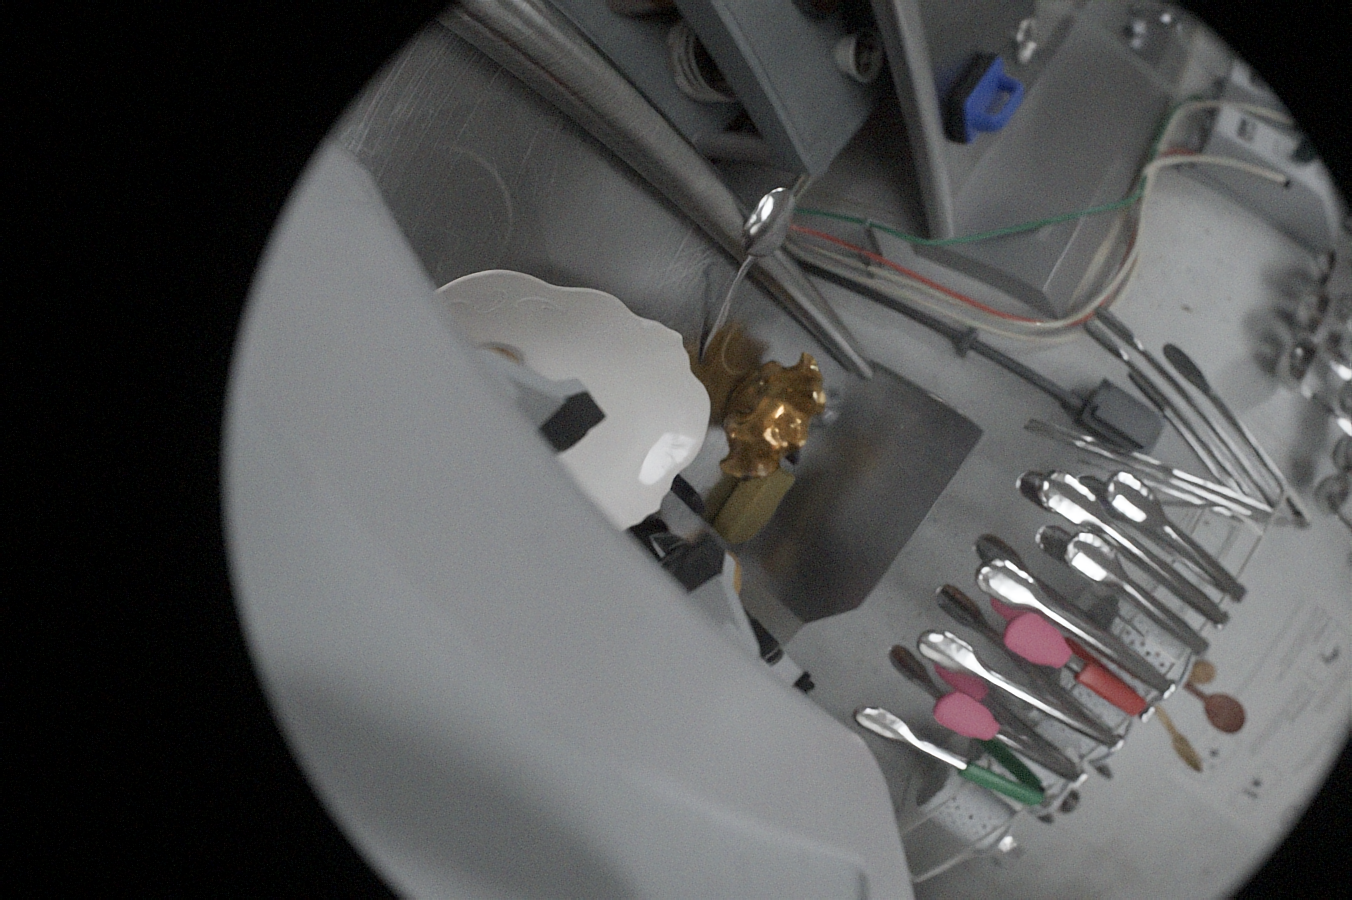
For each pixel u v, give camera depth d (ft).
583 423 0.277
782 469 1.901
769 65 0.936
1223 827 1.099
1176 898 1.102
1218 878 1.005
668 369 0.937
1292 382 1.076
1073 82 1.467
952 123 1.306
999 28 1.032
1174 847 1.216
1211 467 1.322
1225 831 1.085
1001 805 1.461
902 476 1.965
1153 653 1.170
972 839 1.378
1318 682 0.990
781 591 2.218
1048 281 1.602
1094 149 1.460
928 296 2.073
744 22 0.762
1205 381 1.049
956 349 2.002
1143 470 1.346
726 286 1.035
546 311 0.593
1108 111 1.399
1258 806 1.015
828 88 1.163
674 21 1.120
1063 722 1.017
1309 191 0.833
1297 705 1.035
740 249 0.865
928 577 2.014
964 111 1.196
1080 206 1.518
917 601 2.030
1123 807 1.420
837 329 1.439
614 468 1.060
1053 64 1.506
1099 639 0.968
